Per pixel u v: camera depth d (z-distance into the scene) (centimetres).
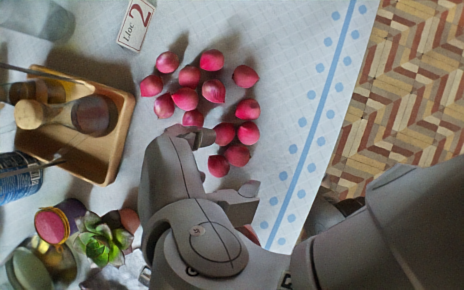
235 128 33.4
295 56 31.6
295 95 32.1
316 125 32.2
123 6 33.4
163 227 14.3
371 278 6.4
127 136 35.1
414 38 96.0
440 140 98.8
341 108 31.6
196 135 26.1
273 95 32.4
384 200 7.0
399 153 101.6
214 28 32.3
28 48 35.7
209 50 30.1
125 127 33.5
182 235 11.1
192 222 11.9
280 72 32.0
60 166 33.8
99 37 34.2
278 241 34.2
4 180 30.1
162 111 31.2
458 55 94.2
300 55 31.5
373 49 98.7
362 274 6.6
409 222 5.9
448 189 5.4
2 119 37.6
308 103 32.0
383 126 101.4
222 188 34.3
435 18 93.9
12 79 36.6
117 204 36.4
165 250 10.3
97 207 36.9
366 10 29.9
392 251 6.1
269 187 33.6
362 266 6.7
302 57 31.5
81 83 33.7
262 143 33.2
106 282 37.8
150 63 33.7
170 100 31.8
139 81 34.2
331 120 31.9
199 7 32.3
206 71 33.0
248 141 30.7
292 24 31.2
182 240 10.8
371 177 104.1
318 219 42.0
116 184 36.1
